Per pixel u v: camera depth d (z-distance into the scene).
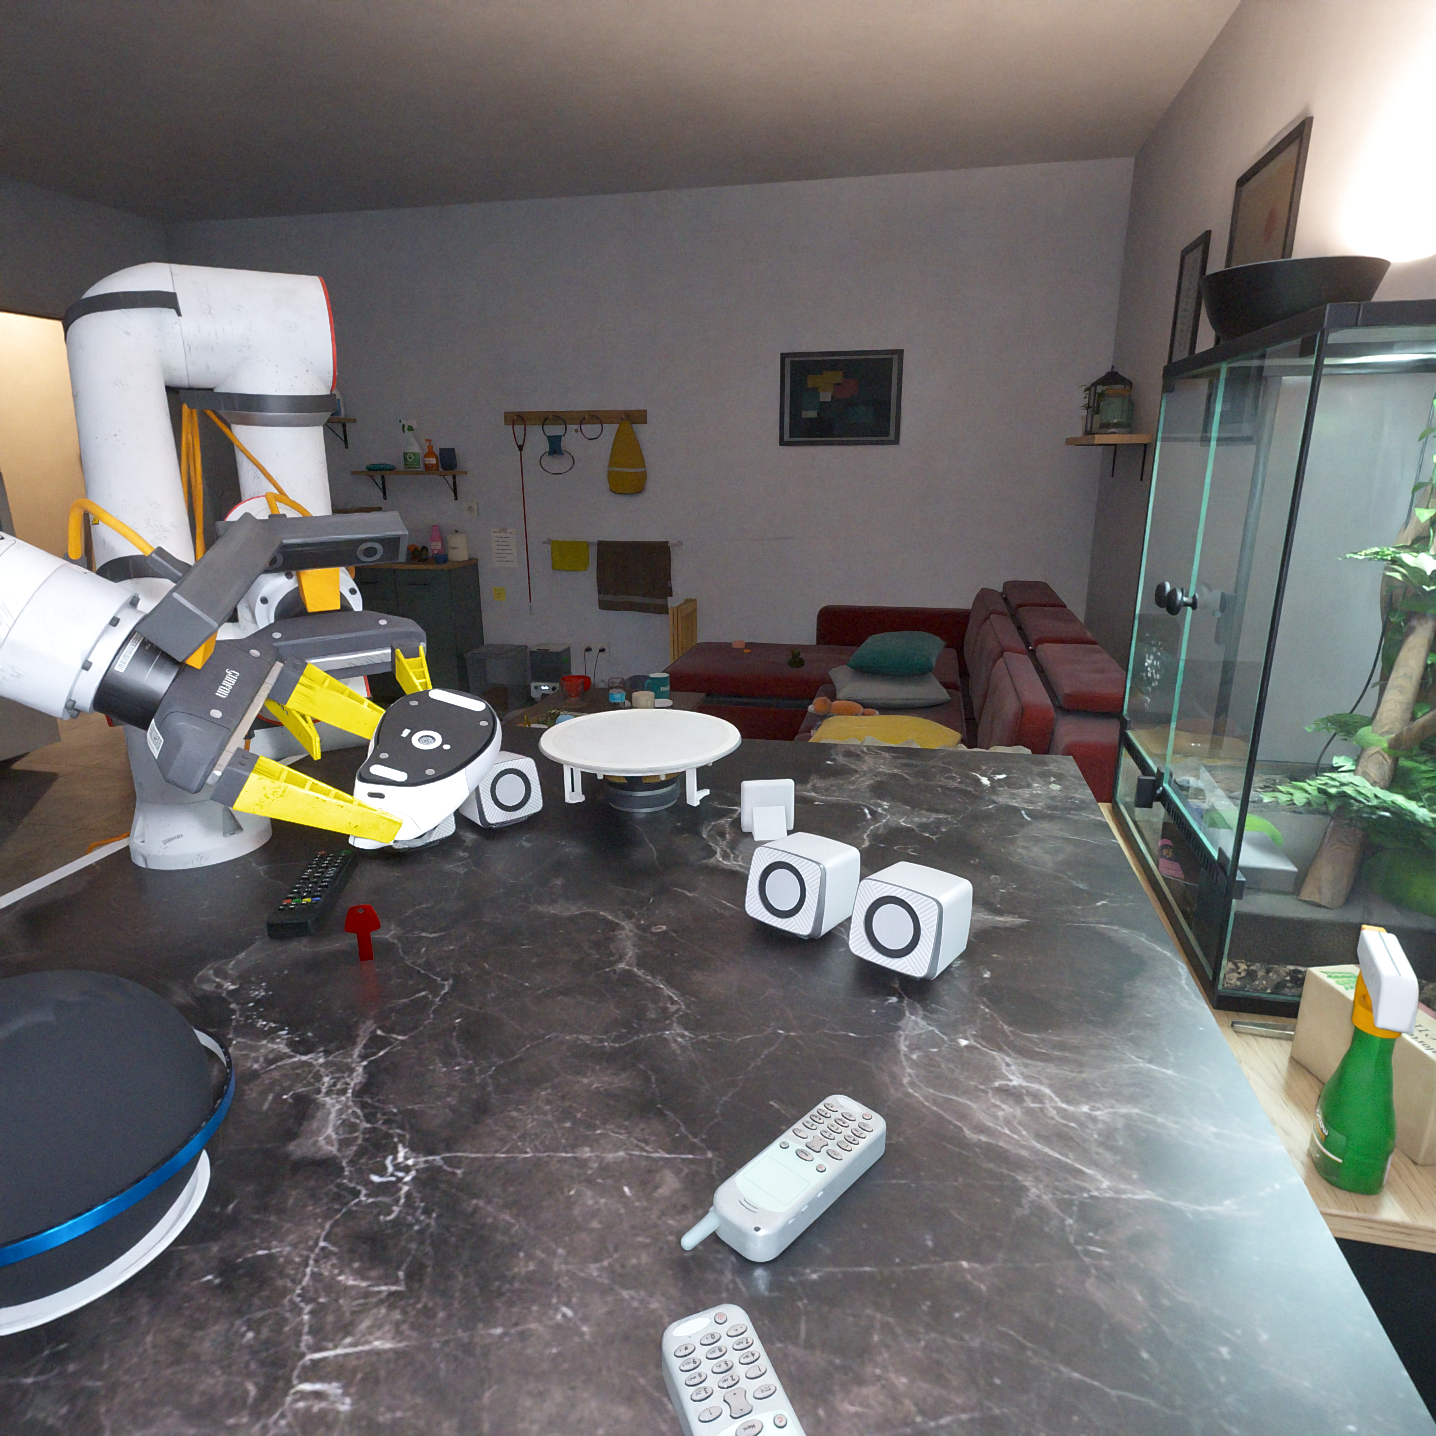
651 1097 0.665
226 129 3.618
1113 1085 0.676
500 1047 0.723
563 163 4.045
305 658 0.661
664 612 4.965
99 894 0.981
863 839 1.107
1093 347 4.244
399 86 3.200
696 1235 0.529
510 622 5.275
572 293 4.691
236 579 0.485
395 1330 0.490
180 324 0.893
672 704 3.478
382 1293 0.512
